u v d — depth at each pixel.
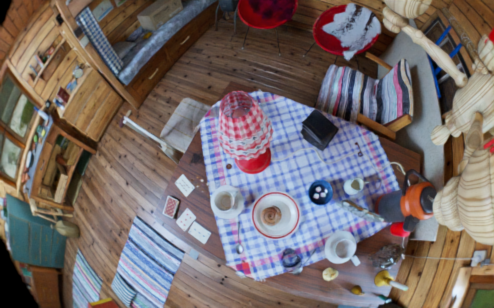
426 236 0.567
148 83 1.798
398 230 0.567
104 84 1.420
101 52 1.039
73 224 0.995
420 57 1.162
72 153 1.142
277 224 0.654
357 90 1.228
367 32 1.560
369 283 0.523
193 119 1.211
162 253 1.131
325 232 0.642
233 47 2.190
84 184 1.314
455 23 0.886
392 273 0.530
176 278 1.045
